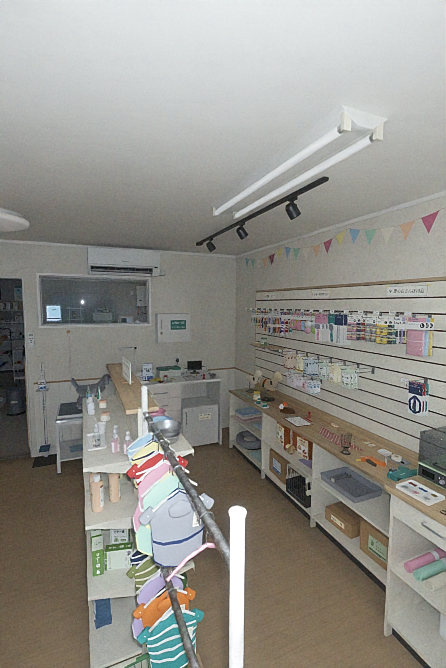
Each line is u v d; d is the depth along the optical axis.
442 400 1.984
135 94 1.067
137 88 1.038
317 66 0.938
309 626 1.821
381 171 1.672
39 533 2.545
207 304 4.489
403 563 1.750
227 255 4.529
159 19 0.785
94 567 1.566
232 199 1.967
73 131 1.299
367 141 1.233
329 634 1.777
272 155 1.499
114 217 2.592
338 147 1.313
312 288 3.055
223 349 4.641
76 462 3.684
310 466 2.761
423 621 1.747
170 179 1.795
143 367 3.909
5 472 3.458
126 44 0.862
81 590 2.041
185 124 1.244
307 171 1.558
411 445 2.183
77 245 3.791
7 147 1.435
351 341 2.641
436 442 2.027
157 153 1.485
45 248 3.679
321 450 2.599
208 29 0.813
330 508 2.548
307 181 1.813
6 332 8.721
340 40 0.845
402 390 2.232
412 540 1.782
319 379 3.015
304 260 3.195
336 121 1.180
